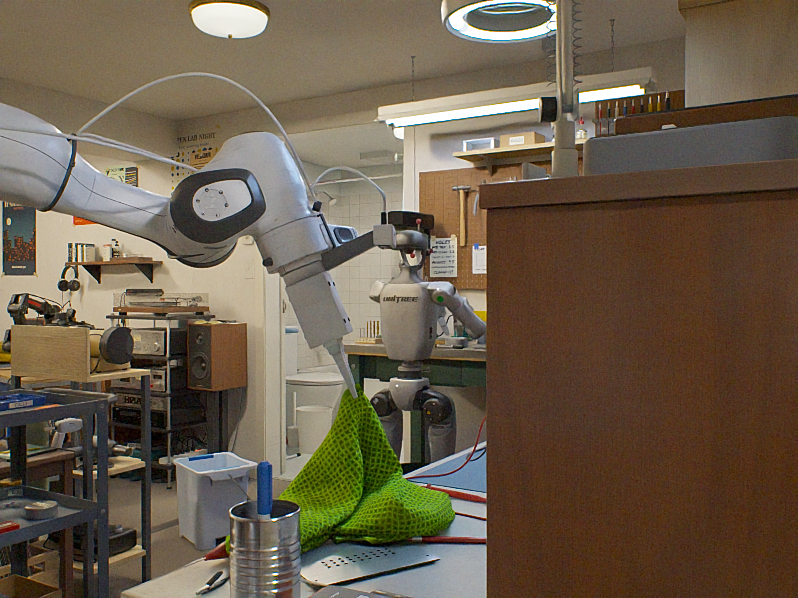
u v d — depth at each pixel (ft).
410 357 9.098
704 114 2.489
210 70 11.846
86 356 8.493
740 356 1.514
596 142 1.715
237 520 2.261
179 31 10.048
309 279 3.115
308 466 3.218
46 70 11.830
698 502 1.557
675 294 1.577
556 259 1.710
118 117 14.134
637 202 1.616
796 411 1.463
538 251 1.732
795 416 1.464
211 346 13.381
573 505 1.695
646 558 1.613
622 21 9.700
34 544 9.421
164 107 14.259
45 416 6.311
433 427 9.190
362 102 13.019
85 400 6.952
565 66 2.041
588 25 9.846
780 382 1.477
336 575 2.578
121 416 14.210
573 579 1.697
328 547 2.857
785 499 1.474
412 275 9.182
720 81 3.631
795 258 1.461
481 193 1.791
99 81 12.463
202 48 10.760
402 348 9.144
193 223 2.946
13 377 9.217
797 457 1.463
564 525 1.706
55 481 14.171
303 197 3.183
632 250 1.622
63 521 6.458
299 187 3.164
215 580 2.503
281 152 3.153
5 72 11.936
